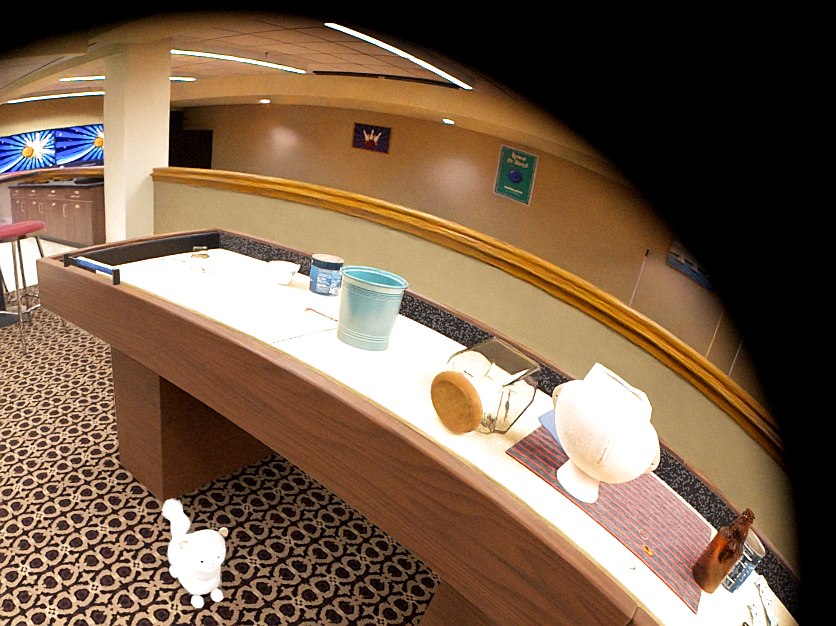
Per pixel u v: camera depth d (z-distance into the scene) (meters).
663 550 0.678
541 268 1.763
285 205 2.724
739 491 1.397
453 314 1.190
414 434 0.724
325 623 1.472
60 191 3.882
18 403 2.204
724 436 1.370
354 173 6.917
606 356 1.743
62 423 2.085
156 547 1.634
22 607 1.462
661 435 1.680
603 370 0.632
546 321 1.915
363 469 0.816
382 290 0.906
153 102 2.816
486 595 0.723
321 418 0.834
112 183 3.443
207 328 0.944
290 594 1.535
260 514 1.751
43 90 5.646
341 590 1.552
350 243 2.562
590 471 0.668
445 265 2.186
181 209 3.445
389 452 0.753
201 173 3.029
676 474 0.859
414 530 0.789
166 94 2.802
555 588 0.609
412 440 0.713
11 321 2.906
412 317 1.298
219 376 0.992
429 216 2.071
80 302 1.293
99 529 1.677
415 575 1.606
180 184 3.272
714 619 0.582
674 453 0.846
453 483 0.682
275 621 1.470
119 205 3.555
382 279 0.991
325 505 1.797
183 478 1.683
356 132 6.240
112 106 2.814
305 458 0.917
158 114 2.938
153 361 1.155
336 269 1.206
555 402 0.718
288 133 7.223
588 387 0.623
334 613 1.496
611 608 0.540
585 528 0.695
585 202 4.226
